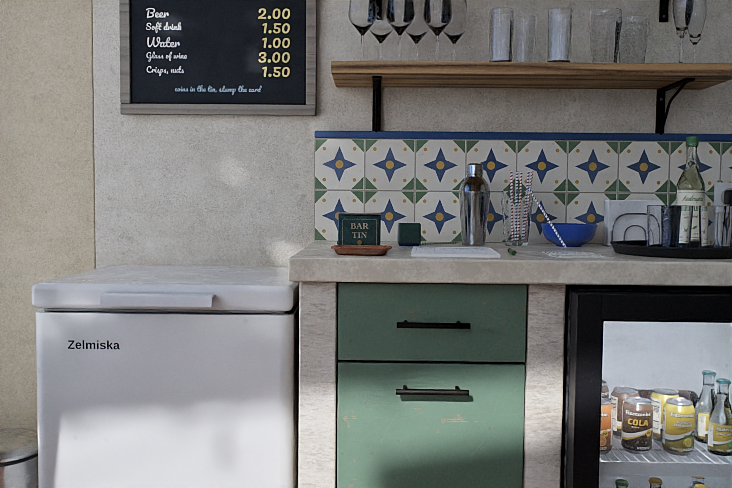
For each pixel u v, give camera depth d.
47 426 1.621
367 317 1.526
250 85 2.109
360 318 1.527
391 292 1.522
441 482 1.544
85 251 2.161
